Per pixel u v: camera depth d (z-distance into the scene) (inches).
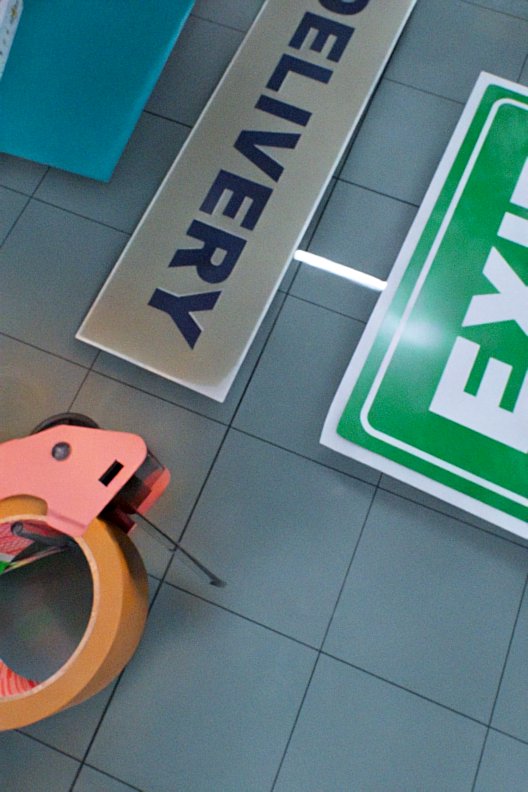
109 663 9.64
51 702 8.98
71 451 10.38
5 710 8.95
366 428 12.58
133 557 10.95
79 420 10.85
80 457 10.36
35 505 10.21
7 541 11.04
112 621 9.42
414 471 12.31
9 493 10.14
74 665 9.17
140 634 10.98
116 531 10.96
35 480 10.22
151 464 11.50
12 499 10.28
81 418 10.74
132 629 10.32
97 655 9.22
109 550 9.87
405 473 12.29
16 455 10.42
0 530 10.41
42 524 10.75
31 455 10.41
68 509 9.99
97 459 10.34
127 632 10.04
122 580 9.67
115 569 9.74
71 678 9.10
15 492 10.15
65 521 9.98
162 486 12.38
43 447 10.46
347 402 12.76
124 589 9.70
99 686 10.15
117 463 10.25
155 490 12.35
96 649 9.25
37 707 8.95
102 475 10.16
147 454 11.00
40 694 9.03
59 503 10.04
